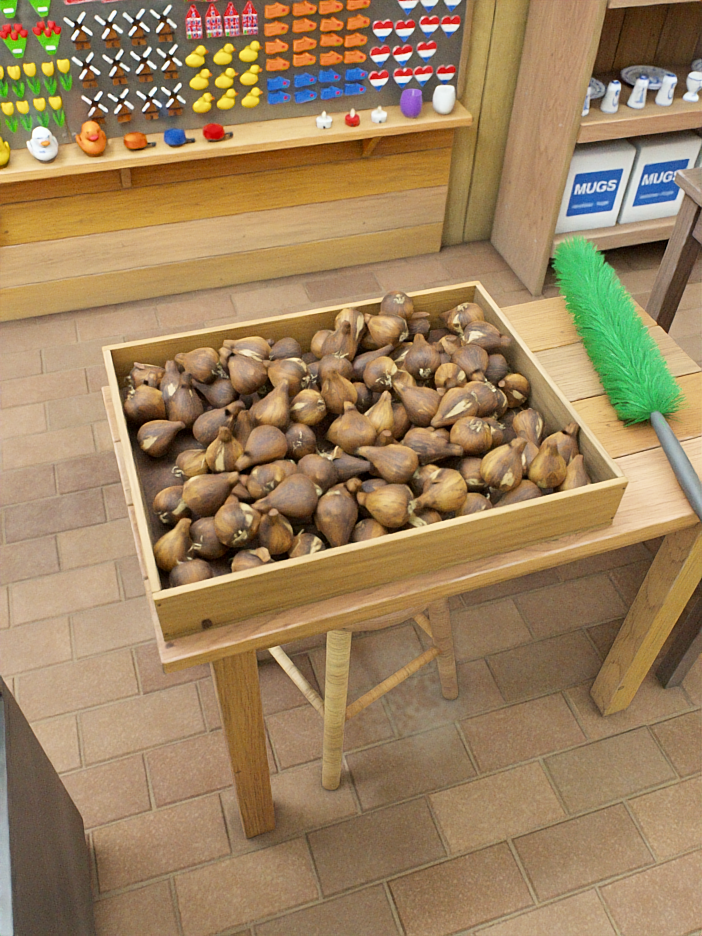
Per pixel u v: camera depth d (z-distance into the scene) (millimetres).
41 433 1917
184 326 2200
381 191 2267
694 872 1290
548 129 2076
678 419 1085
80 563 1664
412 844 1308
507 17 2057
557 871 1286
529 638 1571
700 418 1087
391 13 1946
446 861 1293
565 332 1207
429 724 1447
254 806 1225
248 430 965
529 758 1411
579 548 942
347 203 2261
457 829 1326
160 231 2149
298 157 2122
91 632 1556
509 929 1229
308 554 846
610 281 1149
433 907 1246
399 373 1046
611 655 1385
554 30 1961
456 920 1235
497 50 2110
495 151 2318
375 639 1561
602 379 1136
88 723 1432
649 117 2014
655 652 1329
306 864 1284
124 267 2190
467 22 2012
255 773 1145
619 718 1464
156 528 923
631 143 2181
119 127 1939
